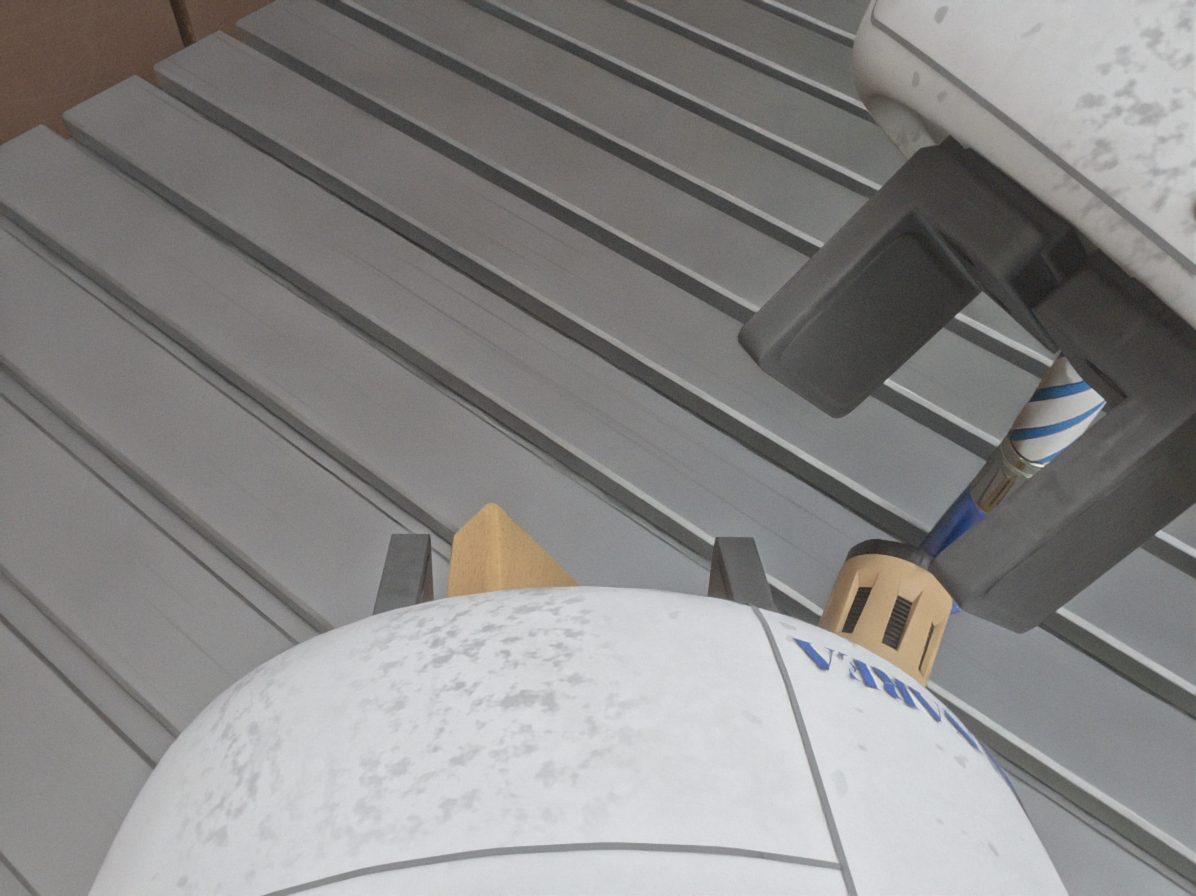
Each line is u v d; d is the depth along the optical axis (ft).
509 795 0.185
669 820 0.181
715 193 1.329
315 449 1.092
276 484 1.016
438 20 1.536
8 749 0.843
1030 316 0.283
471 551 0.472
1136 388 0.234
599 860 0.172
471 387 1.112
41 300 1.151
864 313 0.309
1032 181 0.224
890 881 0.180
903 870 0.184
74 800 0.821
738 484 1.043
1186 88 0.197
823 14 1.600
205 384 1.089
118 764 0.840
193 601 0.934
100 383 1.082
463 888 0.168
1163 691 0.954
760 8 1.637
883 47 0.271
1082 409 0.712
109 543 0.966
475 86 1.439
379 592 0.317
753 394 1.117
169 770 0.231
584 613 0.235
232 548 0.973
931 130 0.310
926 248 0.299
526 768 0.190
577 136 1.426
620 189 1.317
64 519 0.979
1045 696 0.918
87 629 0.912
